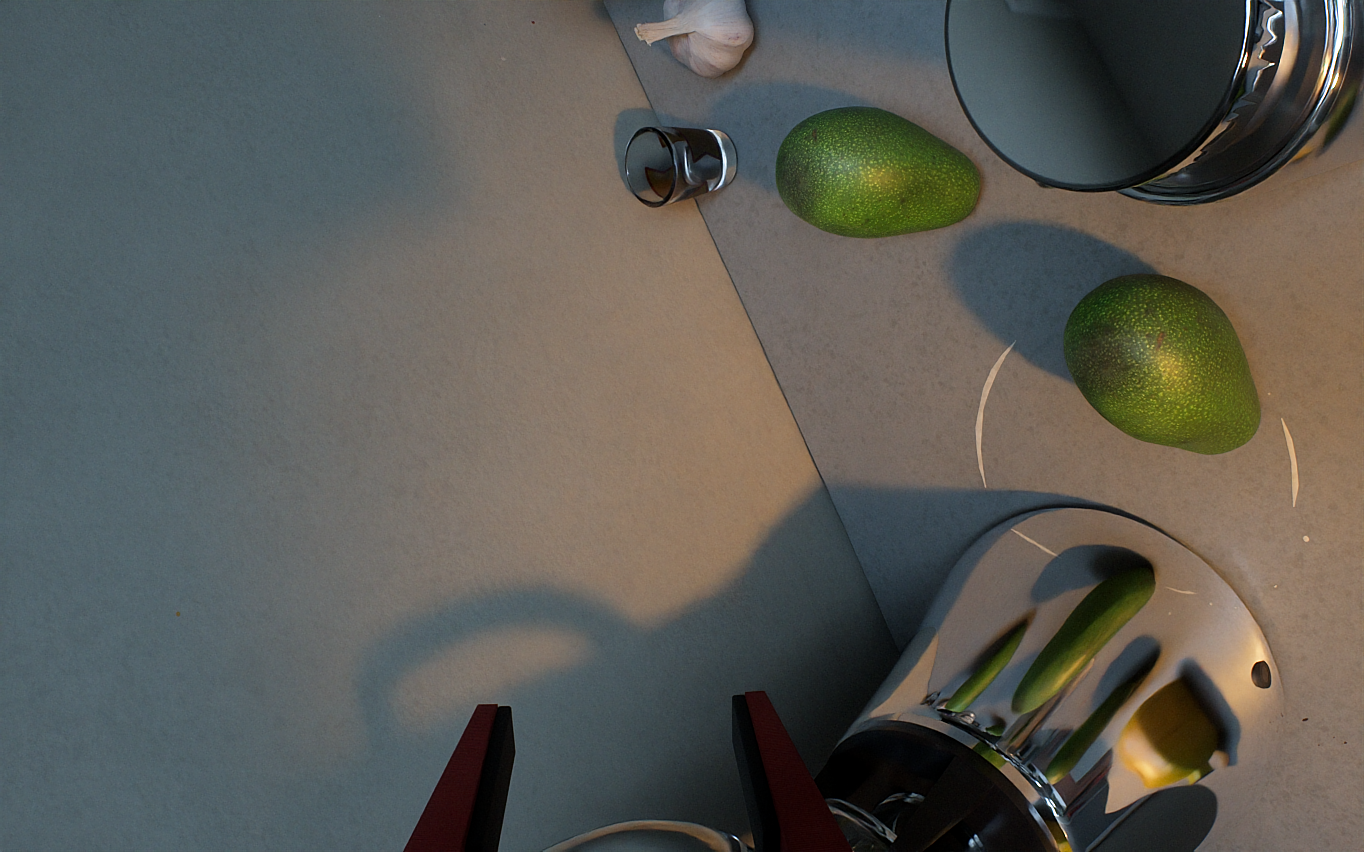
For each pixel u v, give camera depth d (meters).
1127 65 0.136
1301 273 0.328
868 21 0.446
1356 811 0.358
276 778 0.339
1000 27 0.150
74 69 0.380
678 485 0.504
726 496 0.521
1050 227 0.405
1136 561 0.379
